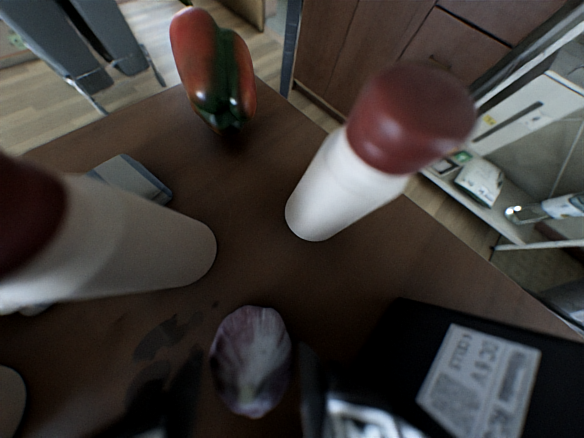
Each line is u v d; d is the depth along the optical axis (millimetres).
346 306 125
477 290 139
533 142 824
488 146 695
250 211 142
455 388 66
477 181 854
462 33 559
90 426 90
